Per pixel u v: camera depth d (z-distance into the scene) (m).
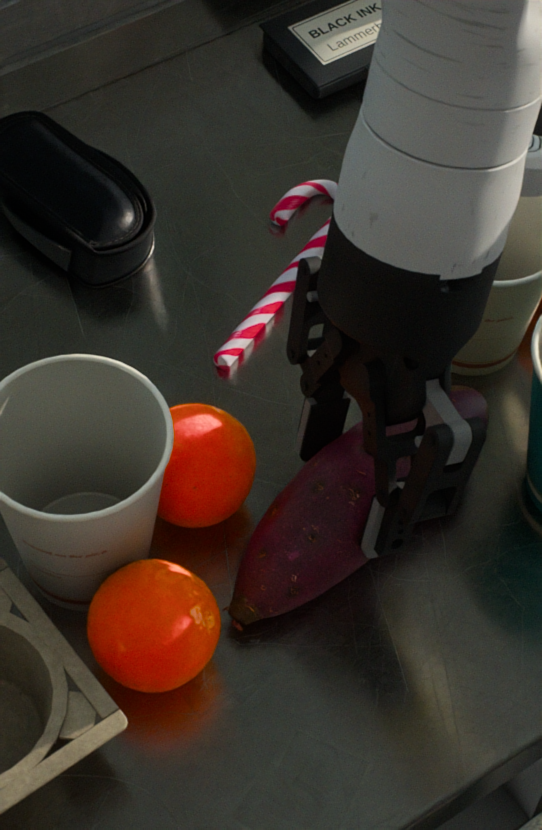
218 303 0.896
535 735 0.753
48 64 0.950
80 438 0.773
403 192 0.632
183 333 0.882
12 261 0.907
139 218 0.888
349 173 0.652
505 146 0.623
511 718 0.757
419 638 0.780
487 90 0.601
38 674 0.728
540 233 0.845
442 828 1.037
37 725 0.742
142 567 0.731
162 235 0.923
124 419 0.756
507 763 0.748
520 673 0.771
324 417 0.789
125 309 0.890
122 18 0.966
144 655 0.713
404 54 0.603
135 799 0.727
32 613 0.728
